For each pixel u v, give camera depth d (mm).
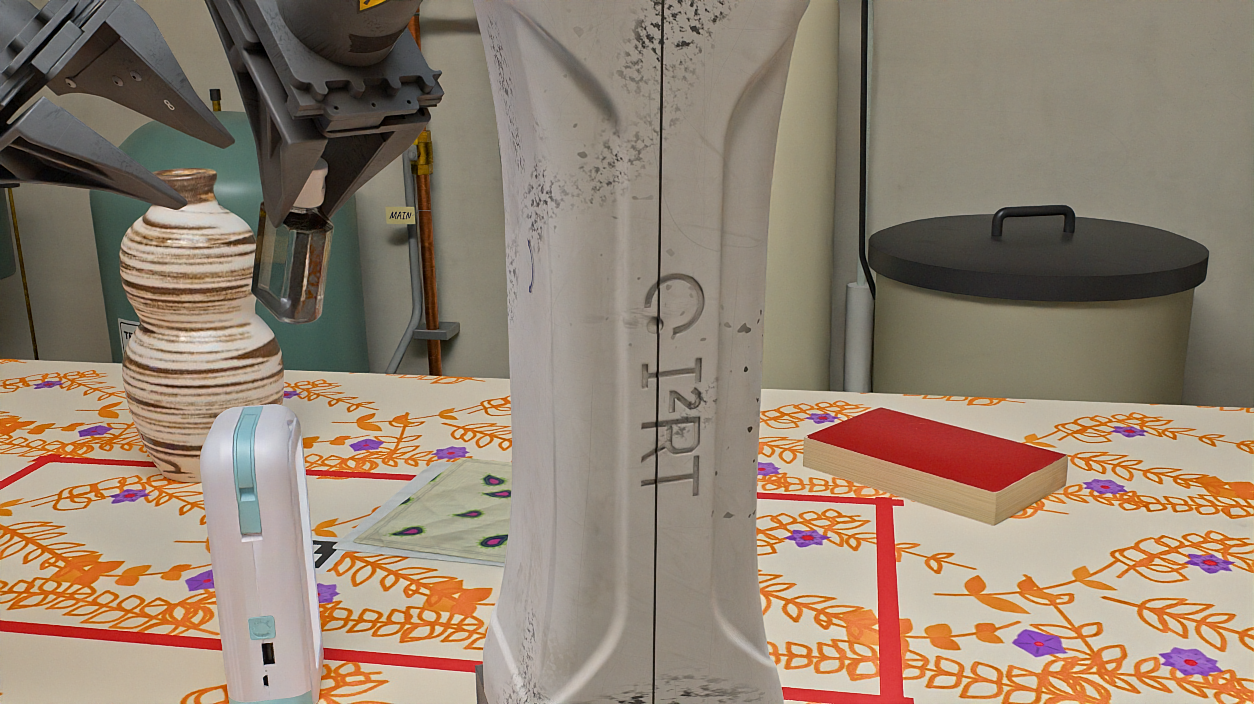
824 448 979
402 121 576
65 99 2091
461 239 2005
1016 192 1797
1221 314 1782
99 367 1330
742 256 241
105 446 1079
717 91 226
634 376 240
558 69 218
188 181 942
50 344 2235
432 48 1927
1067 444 1038
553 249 232
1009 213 1558
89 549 867
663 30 218
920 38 1767
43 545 875
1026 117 1766
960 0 1742
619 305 235
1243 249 1751
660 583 258
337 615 764
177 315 946
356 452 1052
